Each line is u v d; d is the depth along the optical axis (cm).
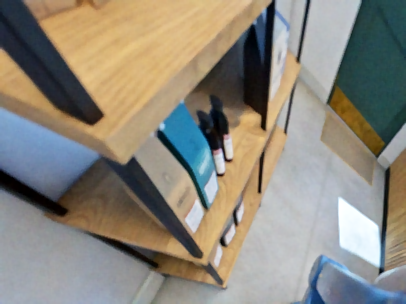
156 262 70.9
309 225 140.9
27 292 36.1
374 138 214.3
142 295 69.3
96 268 48.9
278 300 112.5
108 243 47.8
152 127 19.9
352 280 21.7
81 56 15.9
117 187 41.3
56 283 40.6
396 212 187.9
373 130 206.3
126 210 41.5
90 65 16.1
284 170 136.3
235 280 99.2
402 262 155.6
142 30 19.3
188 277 76.3
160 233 44.5
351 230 172.9
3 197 29.2
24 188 29.3
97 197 39.0
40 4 14.4
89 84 15.8
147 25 19.7
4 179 27.0
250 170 63.7
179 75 21.2
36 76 12.3
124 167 19.5
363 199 197.2
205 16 24.4
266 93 58.8
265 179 109.8
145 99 18.2
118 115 16.7
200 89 58.0
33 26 10.9
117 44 17.7
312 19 136.4
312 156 159.2
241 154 62.4
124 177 21.1
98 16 17.2
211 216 52.5
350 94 178.8
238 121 64.3
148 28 19.7
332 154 178.3
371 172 220.7
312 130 166.4
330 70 161.4
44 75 12.2
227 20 26.6
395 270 33.6
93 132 15.4
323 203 155.9
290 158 142.5
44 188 33.6
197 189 44.5
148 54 19.2
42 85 12.8
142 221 42.8
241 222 95.2
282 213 127.4
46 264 37.7
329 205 160.3
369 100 181.7
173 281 82.6
